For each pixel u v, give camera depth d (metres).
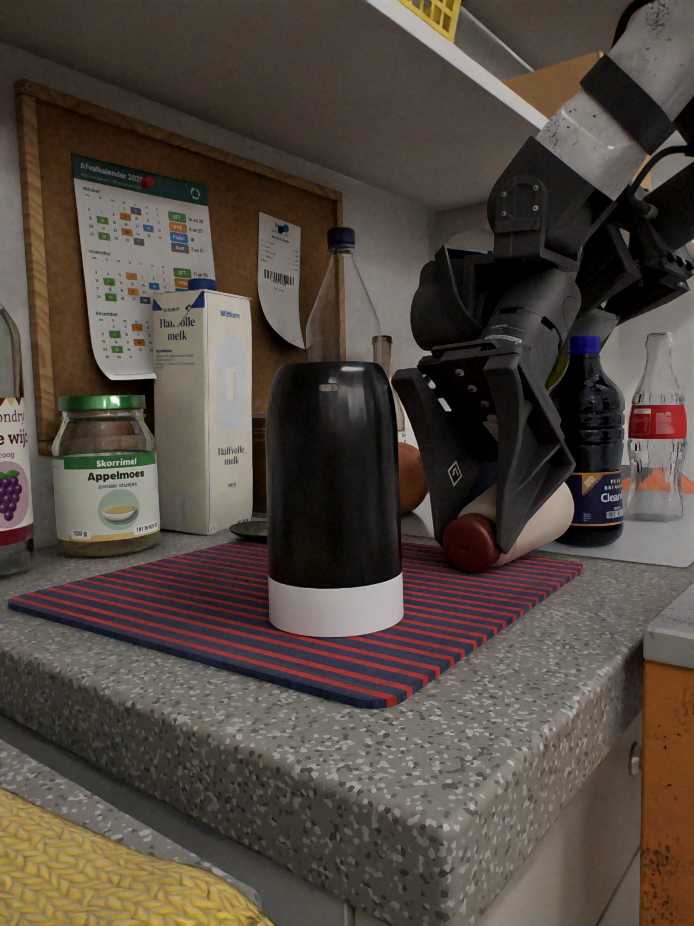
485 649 0.329
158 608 0.396
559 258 0.500
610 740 0.304
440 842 0.193
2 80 0.564
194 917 0.166
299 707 0.271
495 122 0.733
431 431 0.472
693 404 1.755
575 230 0.498
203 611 0.388
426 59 0.594
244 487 0.671
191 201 0.702
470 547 0.447
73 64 0.588
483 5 1.112
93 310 0.619
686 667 0.297
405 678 0.288
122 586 0.447
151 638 0.345
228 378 0.640
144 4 0.503
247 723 0.259
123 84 0.627
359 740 0.244
